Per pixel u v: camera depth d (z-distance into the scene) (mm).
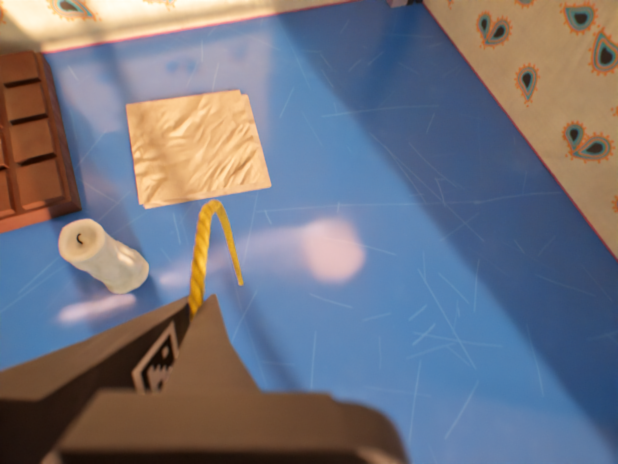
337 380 416
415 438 402
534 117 580
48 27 519
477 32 627
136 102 535
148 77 557
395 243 497
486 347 455
